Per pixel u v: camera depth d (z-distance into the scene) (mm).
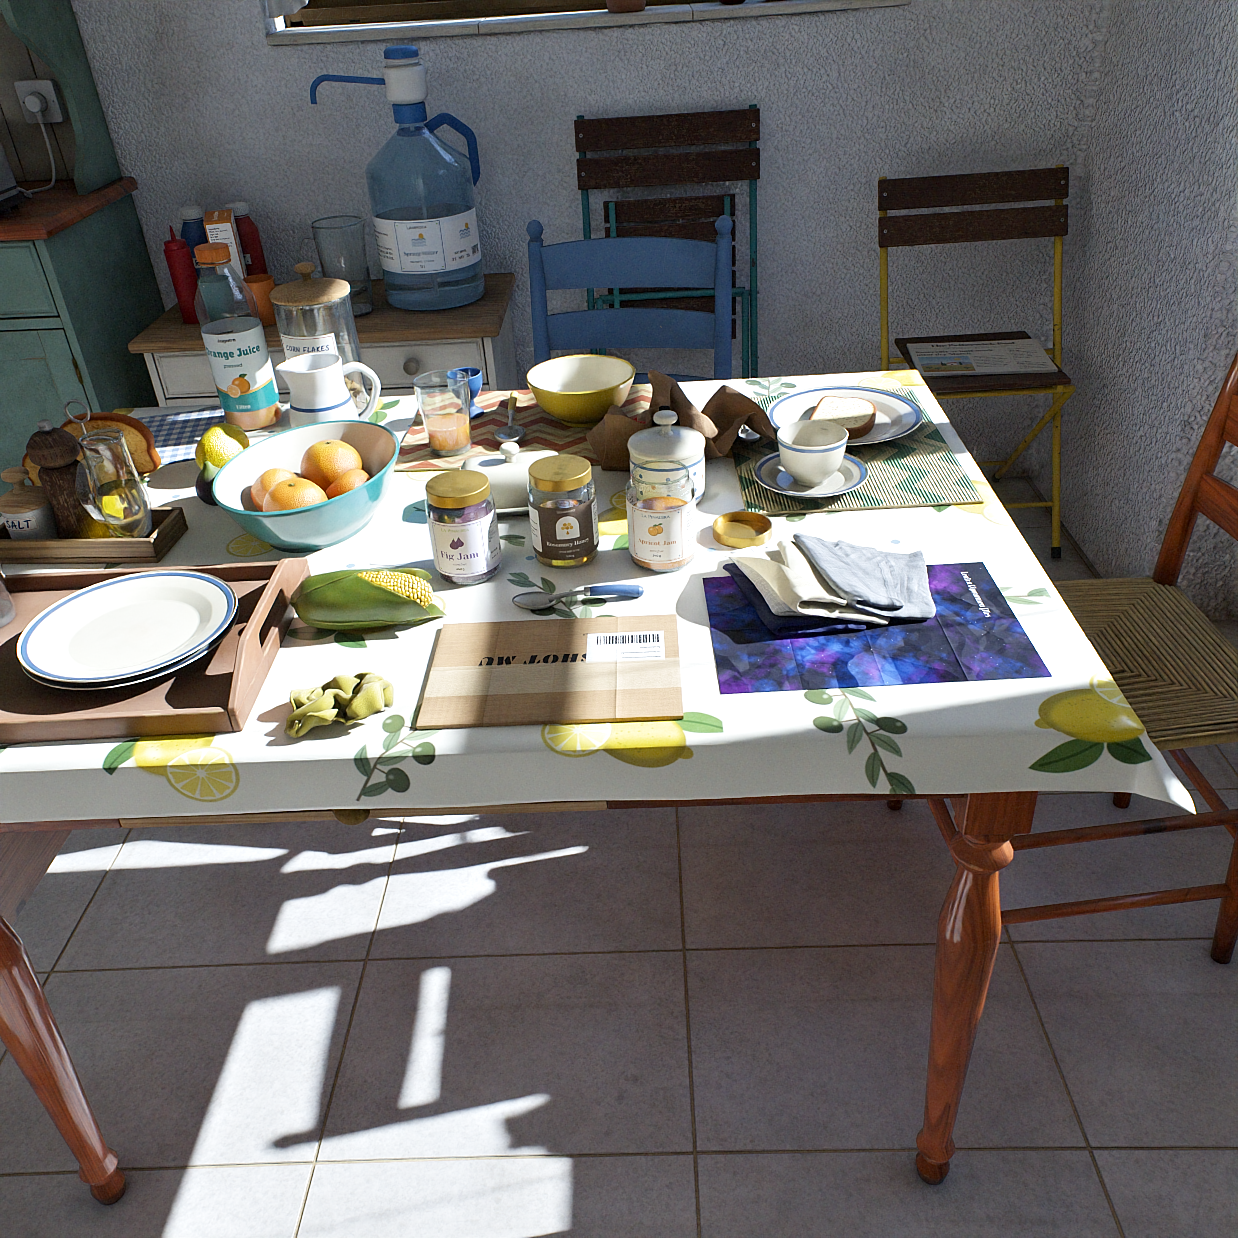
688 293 2684
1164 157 2214
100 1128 1529
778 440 1305
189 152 2636
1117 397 2466
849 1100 1495
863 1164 1421
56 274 2319
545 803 1058
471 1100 1528
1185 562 2333
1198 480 1598
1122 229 2415
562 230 2715
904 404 1493
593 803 1058
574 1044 1593
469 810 1064
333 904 1849
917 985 1646
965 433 2988
